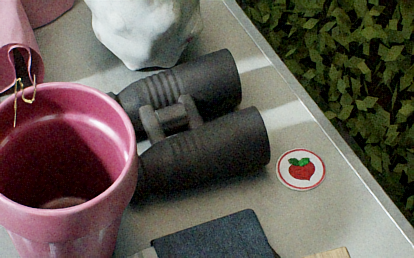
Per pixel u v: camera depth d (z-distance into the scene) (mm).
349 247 1123
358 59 1858
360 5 1829
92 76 1260
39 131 1095
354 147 1947
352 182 1173
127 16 1187
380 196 1161
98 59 1276
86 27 1306
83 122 1093
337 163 1188
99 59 1276
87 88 1071
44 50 1283
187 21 1220
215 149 1136
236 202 1156
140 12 1183
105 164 1103
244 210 1135
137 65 1250
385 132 1884
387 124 1891
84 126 1095
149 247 1122
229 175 1156
